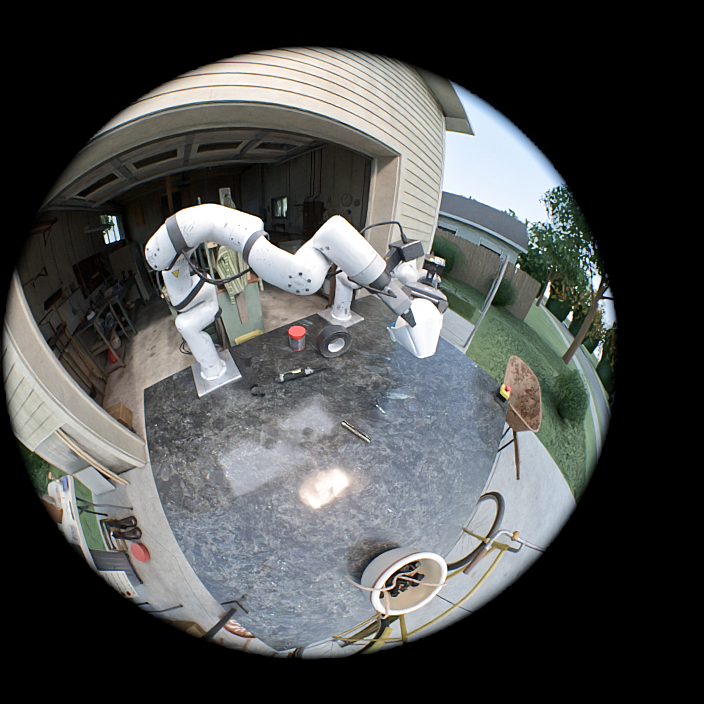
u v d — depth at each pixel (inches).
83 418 19.47
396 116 15.94
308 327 39.06
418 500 14.91
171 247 9.65
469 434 20.32
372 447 20.89
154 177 35.63
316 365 31.22
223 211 10.36
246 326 74.68
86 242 42.93
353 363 31.70
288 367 30.75
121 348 76.72
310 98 9.92
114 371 68.59
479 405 23.94
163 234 8.83
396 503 15.15
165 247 9.61
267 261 10.72
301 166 94.20
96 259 59.72
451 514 12.22
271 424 23.22
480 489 13.35
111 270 90.68
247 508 14.90
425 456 19.15
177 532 10.38
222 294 59.53
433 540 10.25
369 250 10.82
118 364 67.81
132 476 34.49
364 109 13.96
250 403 25.43
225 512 14.08
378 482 17.43
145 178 33.79
